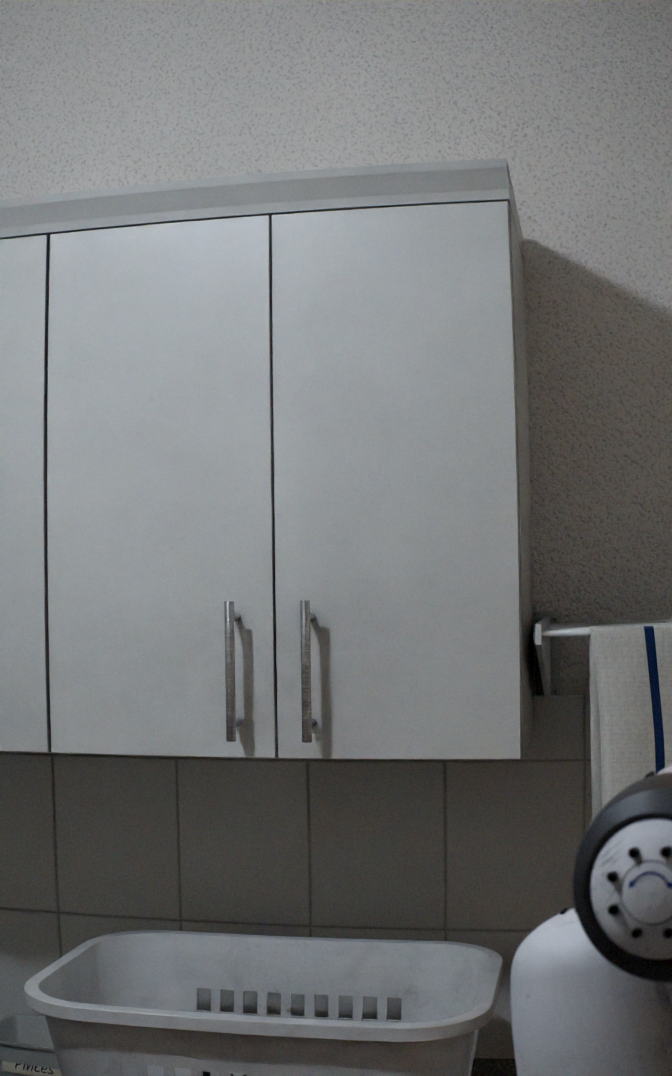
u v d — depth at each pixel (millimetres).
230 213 1696
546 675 1768
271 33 2061
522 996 711
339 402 1662
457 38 2003
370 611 1647
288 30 2056
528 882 1936
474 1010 1505
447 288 1640
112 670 1707
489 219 1633
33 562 1733
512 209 1694
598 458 1945
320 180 1655
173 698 1691
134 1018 1509
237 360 1688
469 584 1625
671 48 1939
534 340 1968
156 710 1695
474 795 1956
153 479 1705
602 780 1584
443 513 1633
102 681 1710
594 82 1961
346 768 1994
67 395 1731
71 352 1732
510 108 1984
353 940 1845
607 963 688
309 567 1663
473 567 1624
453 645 1626
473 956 1778
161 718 1693
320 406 1666
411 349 1647
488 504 1623
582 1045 677
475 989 1756
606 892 623
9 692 1734
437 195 1643
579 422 1952
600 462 1944
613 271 1948
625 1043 672
